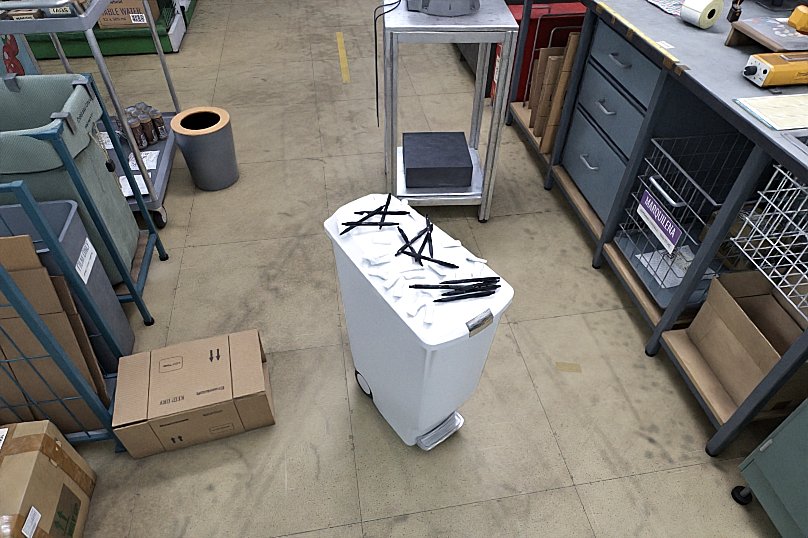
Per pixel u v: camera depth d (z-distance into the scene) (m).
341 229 1.256
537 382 1.716
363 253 1.216
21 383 1.395
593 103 2.033
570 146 2.260
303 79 3.298
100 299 1.559
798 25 1.259
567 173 2.339
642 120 1.736
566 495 1.453
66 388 1.425
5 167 1.369
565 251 2.177
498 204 2.400
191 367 1.526
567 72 2.151
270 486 1.459
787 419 1.223
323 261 2.112
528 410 1.642
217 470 1.490
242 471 1.489
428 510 1.419
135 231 1.902
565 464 1.517
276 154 2.674
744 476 1.379
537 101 2.542
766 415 1.483
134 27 3.421
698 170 1.788
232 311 1.916
